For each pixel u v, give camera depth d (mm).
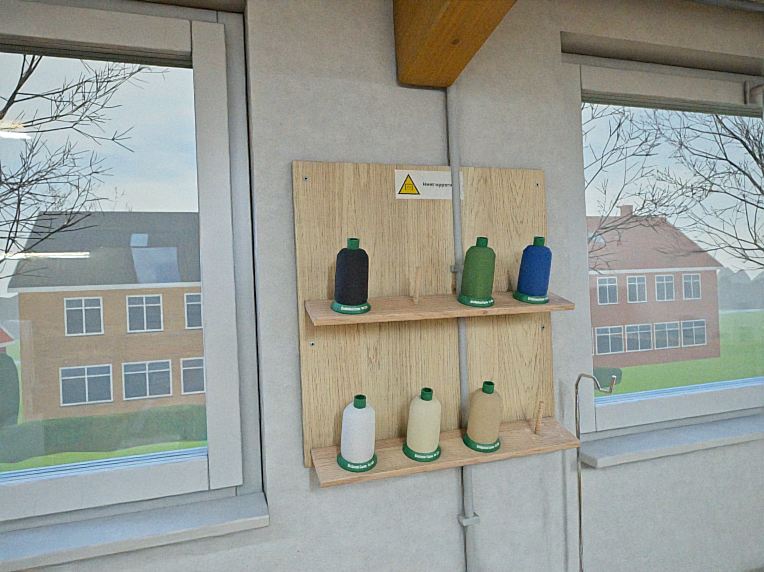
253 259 906
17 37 790
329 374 851
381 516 890
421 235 906
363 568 879
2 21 777
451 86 922
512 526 968
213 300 862
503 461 965
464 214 933
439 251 916
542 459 991
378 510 889
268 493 832
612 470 1041
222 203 869
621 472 1048
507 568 964
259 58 840
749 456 1157
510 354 957
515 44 989
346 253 773
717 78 1248
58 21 799
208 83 866
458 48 815
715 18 1149
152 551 779
